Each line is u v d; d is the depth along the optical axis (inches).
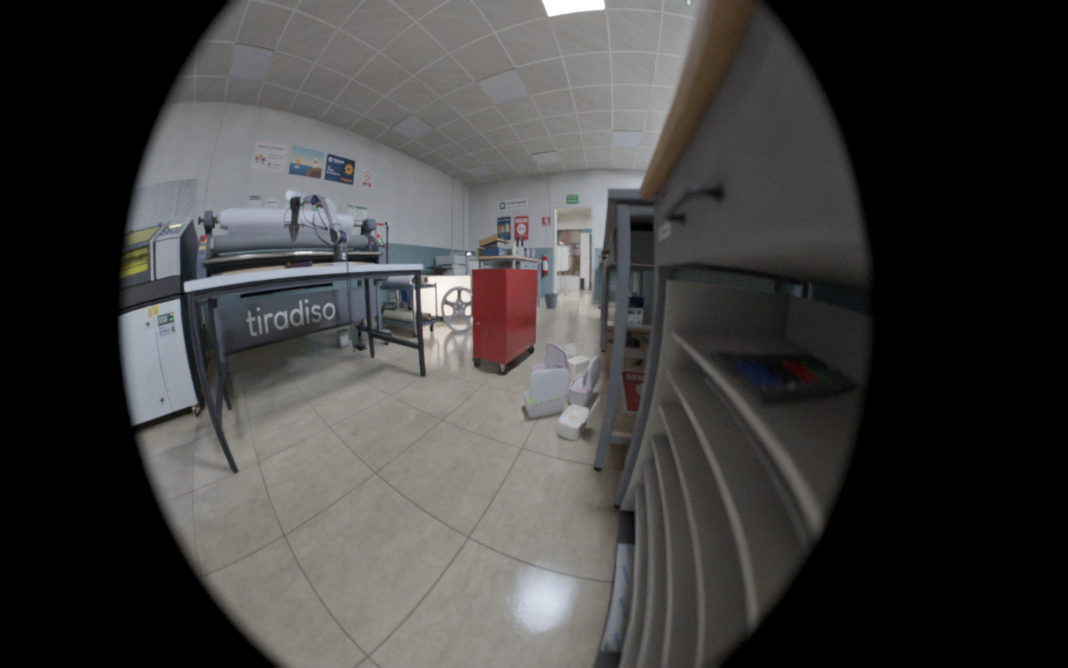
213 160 33.51
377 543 16.81
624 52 56.87
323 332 103.60
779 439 2.65
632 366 47.80
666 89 68.22
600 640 6.78
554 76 83.56
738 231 4.63
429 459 32.34
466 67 79.15
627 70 66.99
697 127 6.64
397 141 139.64
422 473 29.24
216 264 26.96
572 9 42.60
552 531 20.28
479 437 38.59
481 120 126.43
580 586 13.00
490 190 241.06
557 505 23.96
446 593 12.94
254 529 9.31
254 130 51.61
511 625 9.96
